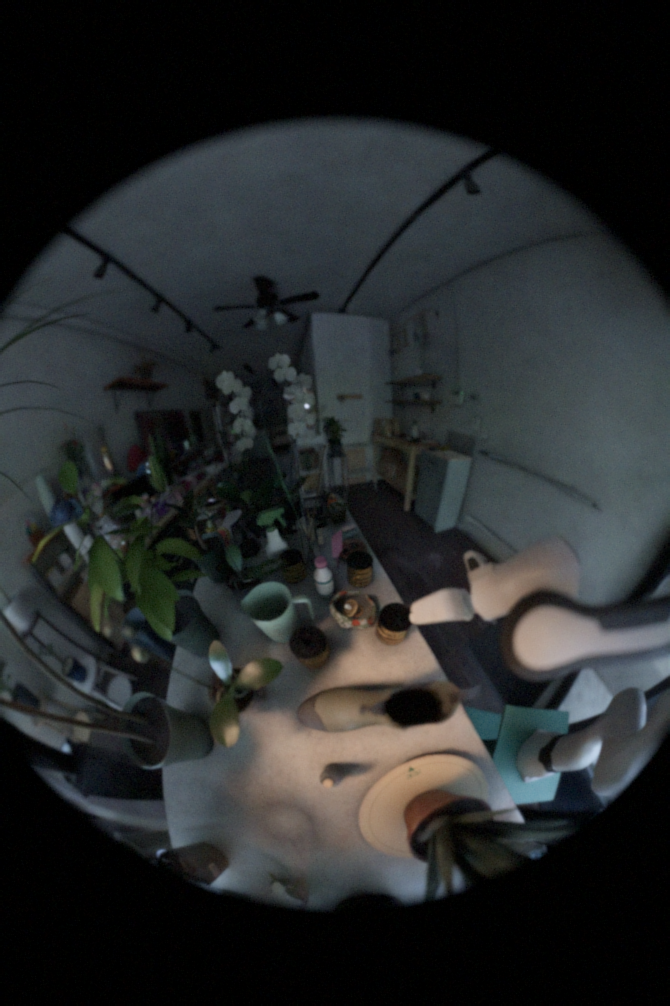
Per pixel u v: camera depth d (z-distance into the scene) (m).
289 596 0.440
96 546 0.130
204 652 0.343
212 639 0.372
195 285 0.599
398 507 2.493
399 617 0.403
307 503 1.045
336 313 1.831
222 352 2.455
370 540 1.934
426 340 1.562
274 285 1.015
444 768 0.103
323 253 0.632
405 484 2.367
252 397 7.705
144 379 1.129
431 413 1.997
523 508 1.102
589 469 0.484
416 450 1.998
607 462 0.339
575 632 0.058
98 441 0.805
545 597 0.104
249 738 0.192
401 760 0.151
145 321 0.664
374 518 2.298
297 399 0.735
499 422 1.152
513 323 0.575
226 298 0.997
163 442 1.273
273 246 0.462
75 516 0.452
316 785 0.112
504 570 0.212
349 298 1.420
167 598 0.216
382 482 3.304
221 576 0.591
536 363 0.600
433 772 0.102
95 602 0.117
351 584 0.590
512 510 1.219
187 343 1.607
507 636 0.123
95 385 0.569
